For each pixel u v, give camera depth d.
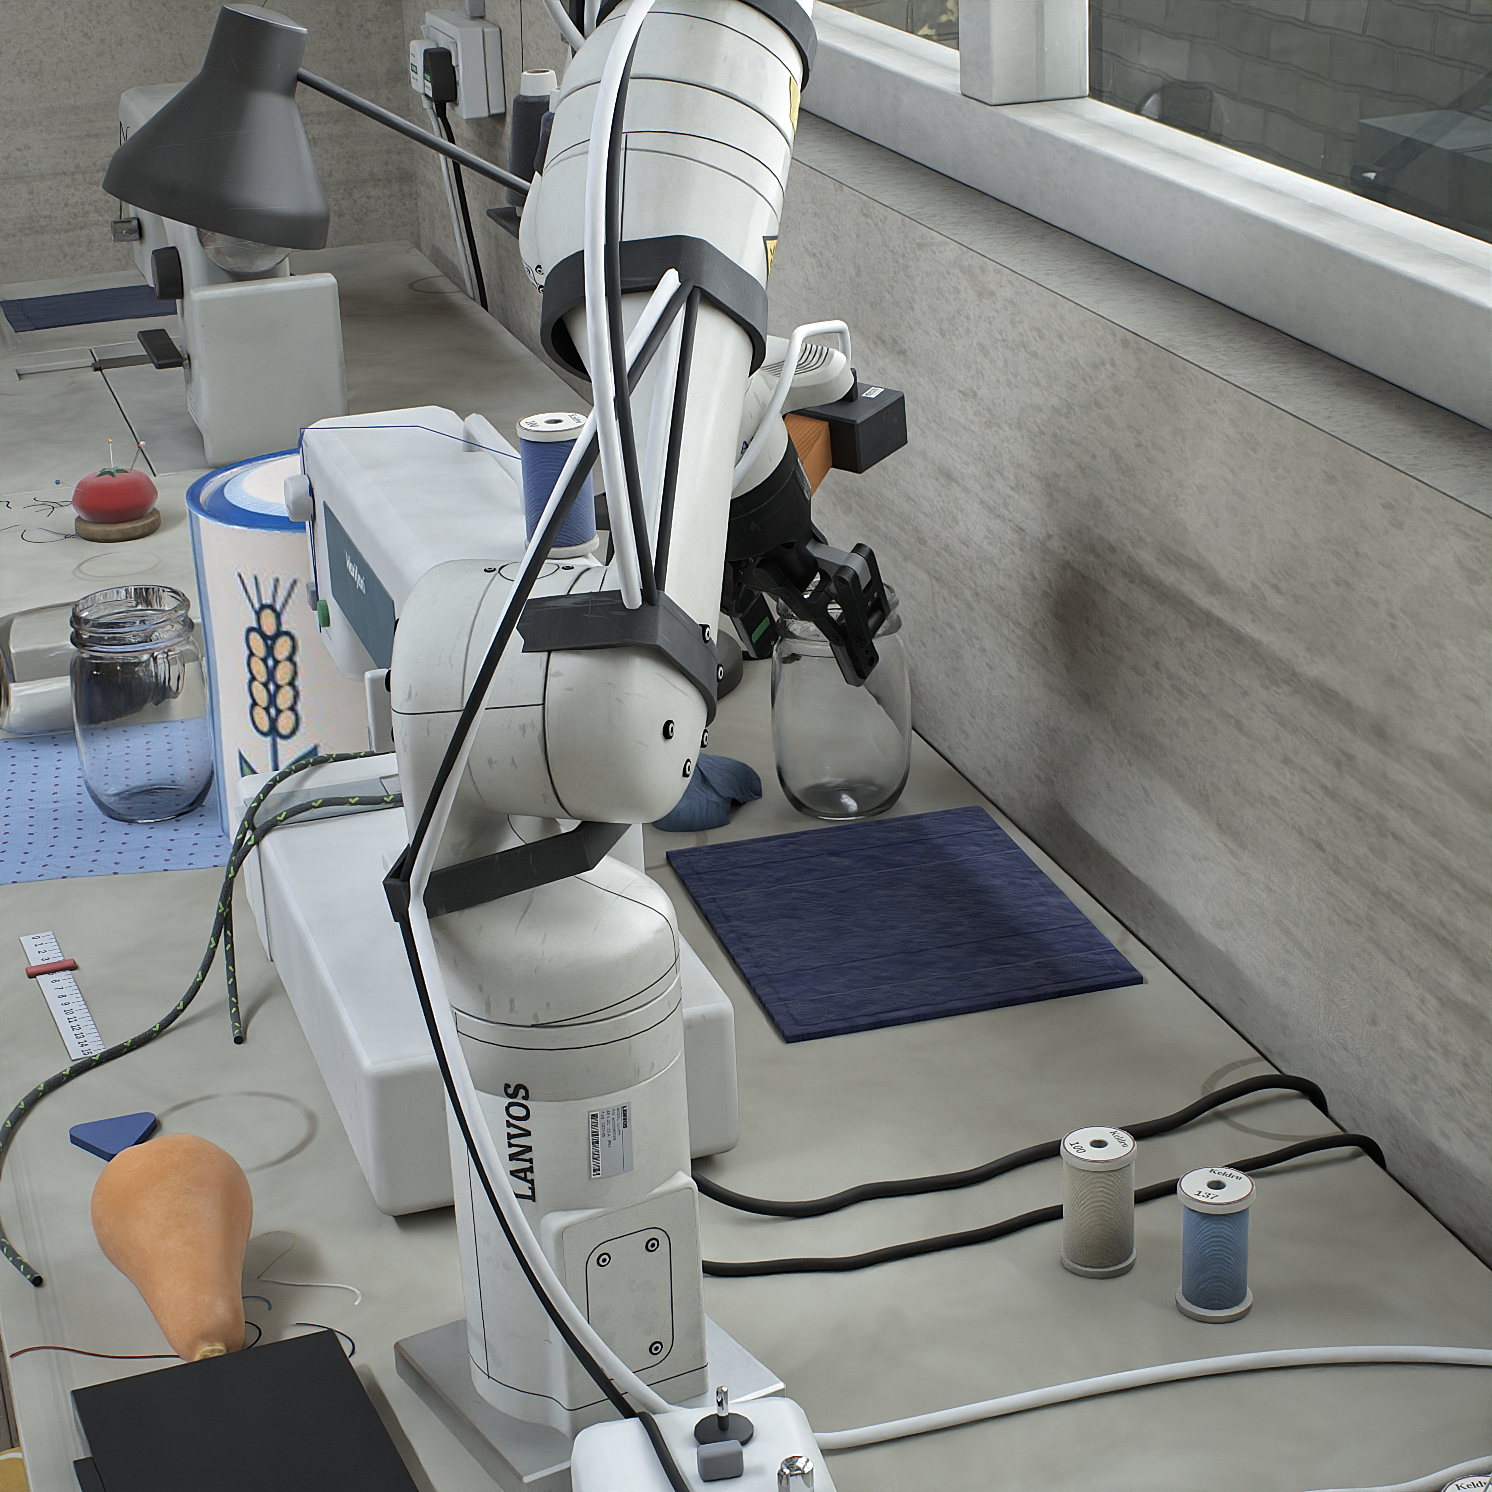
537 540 1.030
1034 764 1.836
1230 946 1.603
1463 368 1.412
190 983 1.587
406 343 2.870
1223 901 1.603
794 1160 1.387
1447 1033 1.388
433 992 1.077
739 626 1.717
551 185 1.133
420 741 1.073
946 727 1.977
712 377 1.105
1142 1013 1.510
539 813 1.090
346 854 1.521
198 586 1.711
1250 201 1.617
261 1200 1.372
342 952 1.414
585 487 1.296
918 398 1.934
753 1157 1.391
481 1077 1.121
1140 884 1.707
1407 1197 1.332
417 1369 1.211
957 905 1.628
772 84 1.142
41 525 2.368
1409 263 1.468
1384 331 1.478
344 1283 1.303
